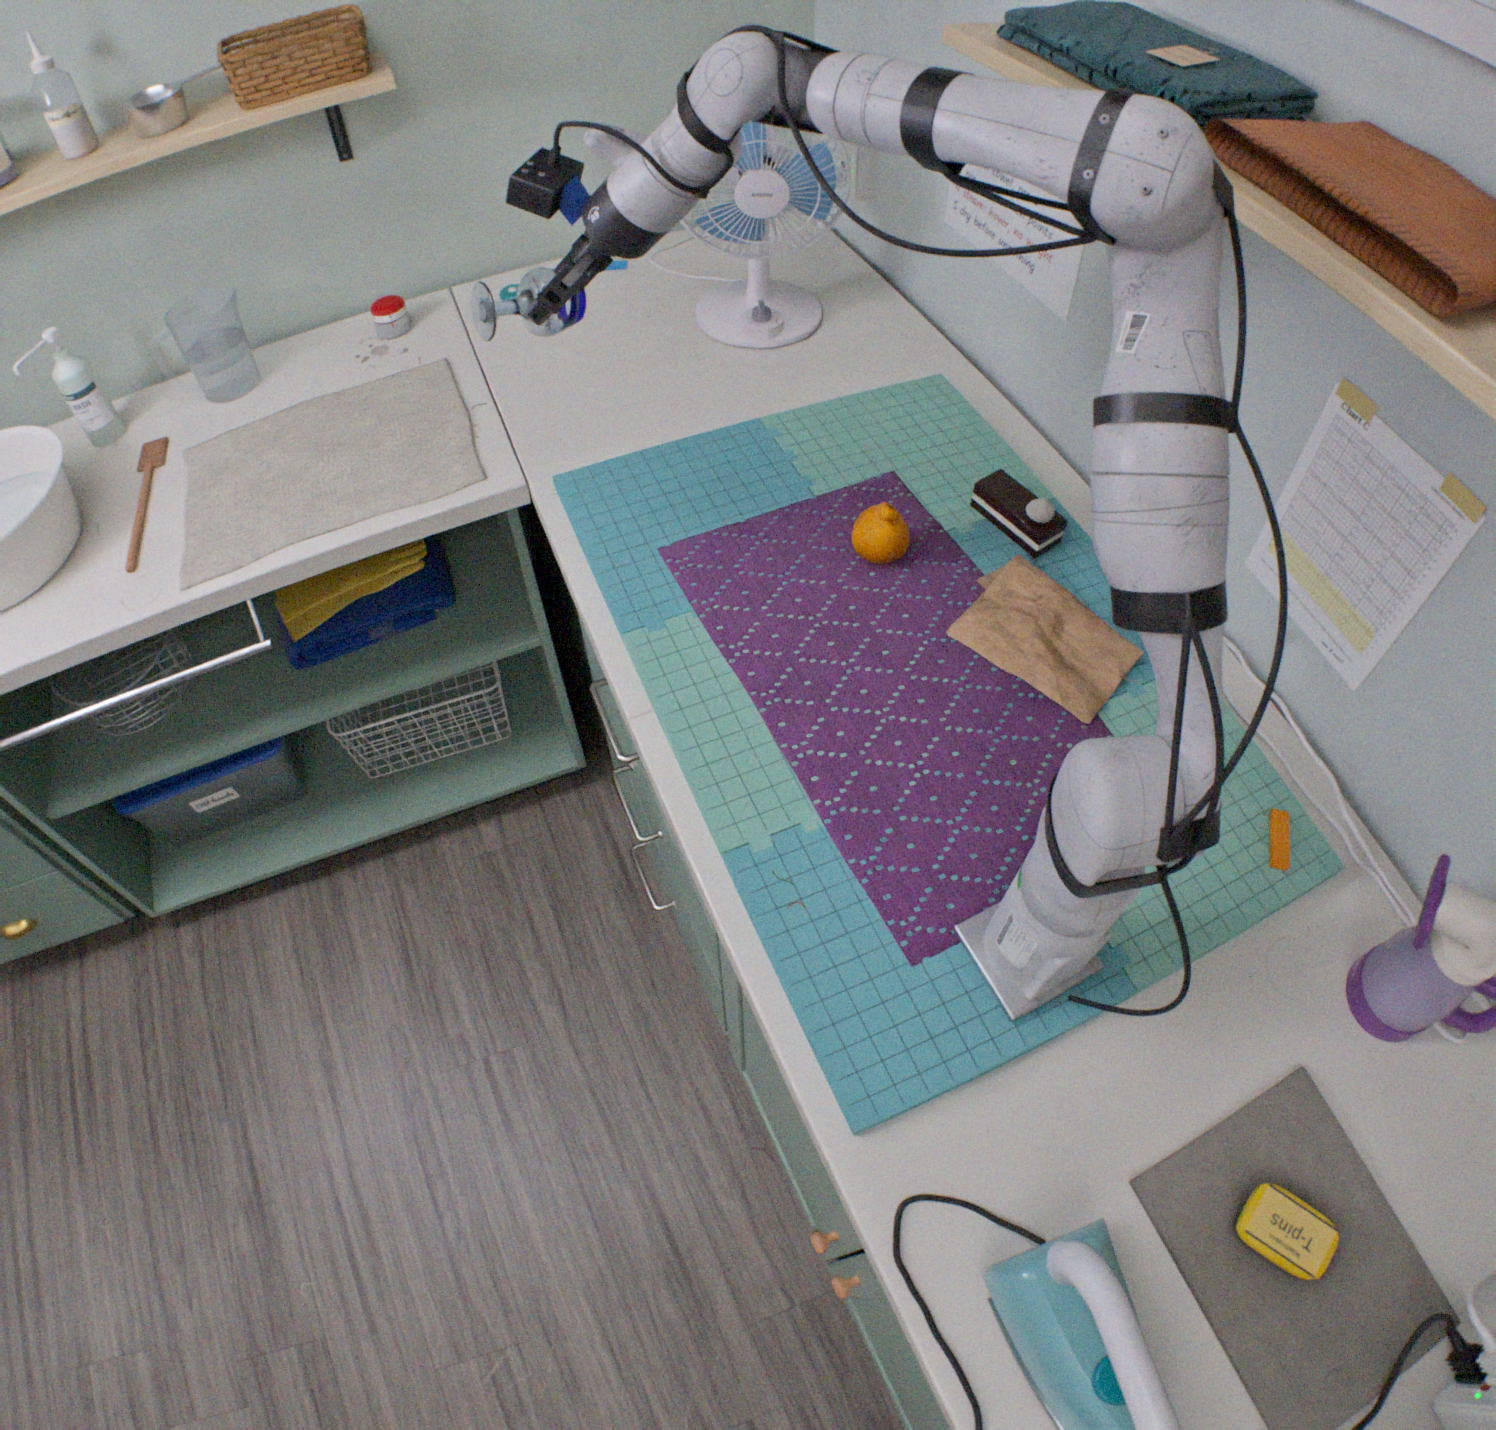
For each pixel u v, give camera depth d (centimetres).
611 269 161.7
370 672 160.6
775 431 130.9
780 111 64.8
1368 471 82.7
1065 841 63.6
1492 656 75.1
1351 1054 80.8
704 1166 158.8
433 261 157.9
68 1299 138.7
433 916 187.3
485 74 134.2
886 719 102.7
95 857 157.5
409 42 125.1
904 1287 71.7
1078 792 60.6
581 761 194.8
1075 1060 82.8
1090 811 59.3
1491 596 73.3
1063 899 66.7
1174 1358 66.3
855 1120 78.8
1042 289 122.5
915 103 55.4
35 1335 134.2
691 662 107.8
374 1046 171.2
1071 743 100.7
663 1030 173.8
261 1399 131.7
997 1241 73.6
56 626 116.4
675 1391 135.7
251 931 184.6
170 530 126.5
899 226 150.9
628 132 75.9
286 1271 145.4
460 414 137.6
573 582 117.7
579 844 196.7
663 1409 133.9
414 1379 135.6
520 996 177.7
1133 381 54.9
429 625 166.3
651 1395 135.3
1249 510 101.6
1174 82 64.8
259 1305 141.4
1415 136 63.1
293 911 187.4
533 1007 176.4
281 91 111.8
